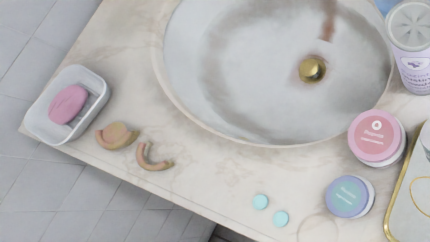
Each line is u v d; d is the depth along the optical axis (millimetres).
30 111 539
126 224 947
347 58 738
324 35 746
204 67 683
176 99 565
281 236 504
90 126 554
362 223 504
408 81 494
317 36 749
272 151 532
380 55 699
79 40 589
